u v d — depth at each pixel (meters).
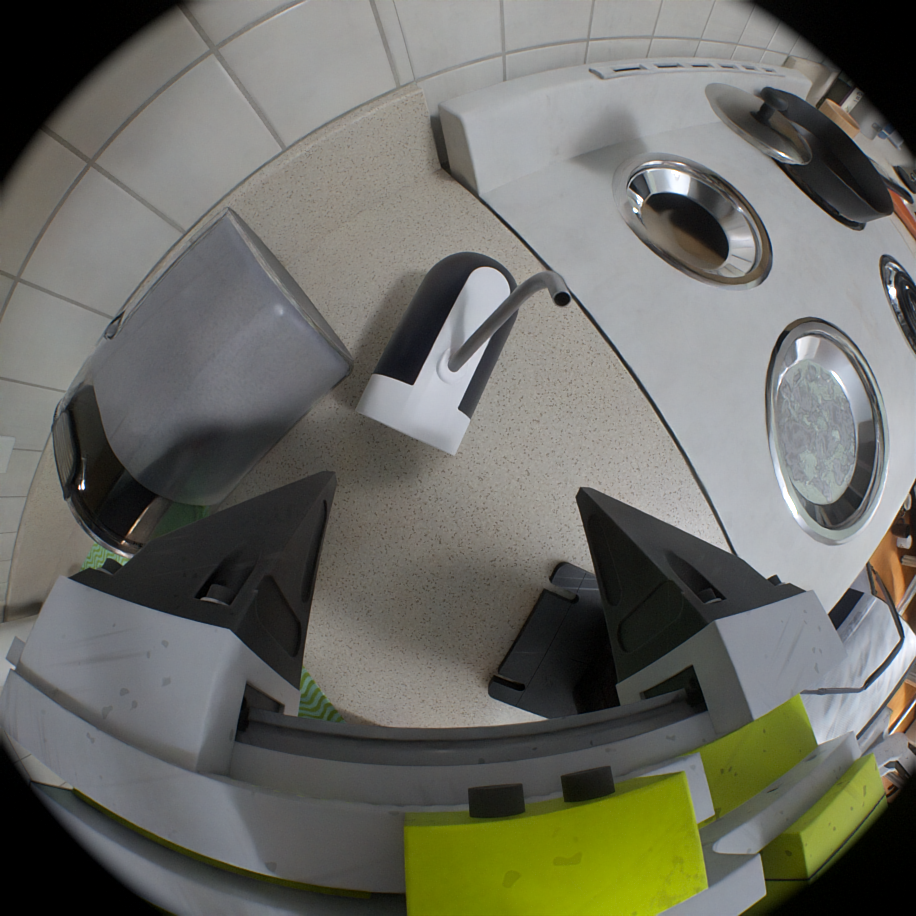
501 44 0.154
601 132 0.232
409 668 0.251
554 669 0.228
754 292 0.231
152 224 0.154
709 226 0.267
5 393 0.124
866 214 0.166
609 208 0.250
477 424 0.254
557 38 0.154
